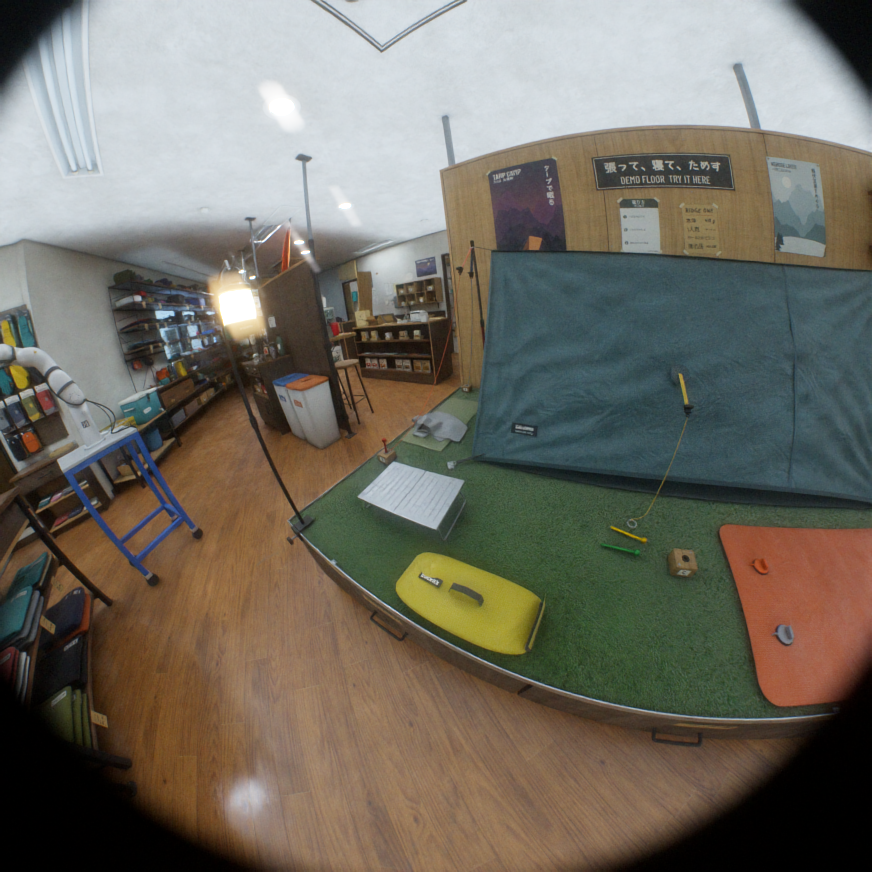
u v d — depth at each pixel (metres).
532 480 0.810
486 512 0.707
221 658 0.424
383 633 0.635
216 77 0.435
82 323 1.028
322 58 0.562
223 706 0.266
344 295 6.147
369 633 0.633
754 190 0.445
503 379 0.933
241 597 0.699
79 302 0.974
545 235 1.167
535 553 0.536
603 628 0.307
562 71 0.680
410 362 3.406
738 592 0.215
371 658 0.542
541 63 0.653
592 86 0.737
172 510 0.926
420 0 0.341
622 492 0.652
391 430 2.180
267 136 0.994
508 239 1.286
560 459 0.776
